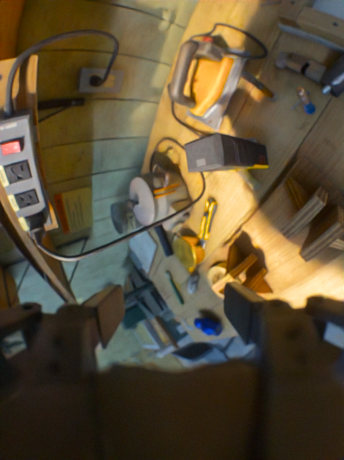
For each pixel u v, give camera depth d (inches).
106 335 2.47
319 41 4.17
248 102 10.51
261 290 12.73
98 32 4.66
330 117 6.58
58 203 21.16
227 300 3.56
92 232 31.39
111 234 36.08
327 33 3.06
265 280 13.44
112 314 2.92
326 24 2.59
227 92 10.79
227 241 16.71
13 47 4.13
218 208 16.43
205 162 7.44
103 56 10.68
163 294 33.33
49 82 9.66
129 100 16.63
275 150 10.46
